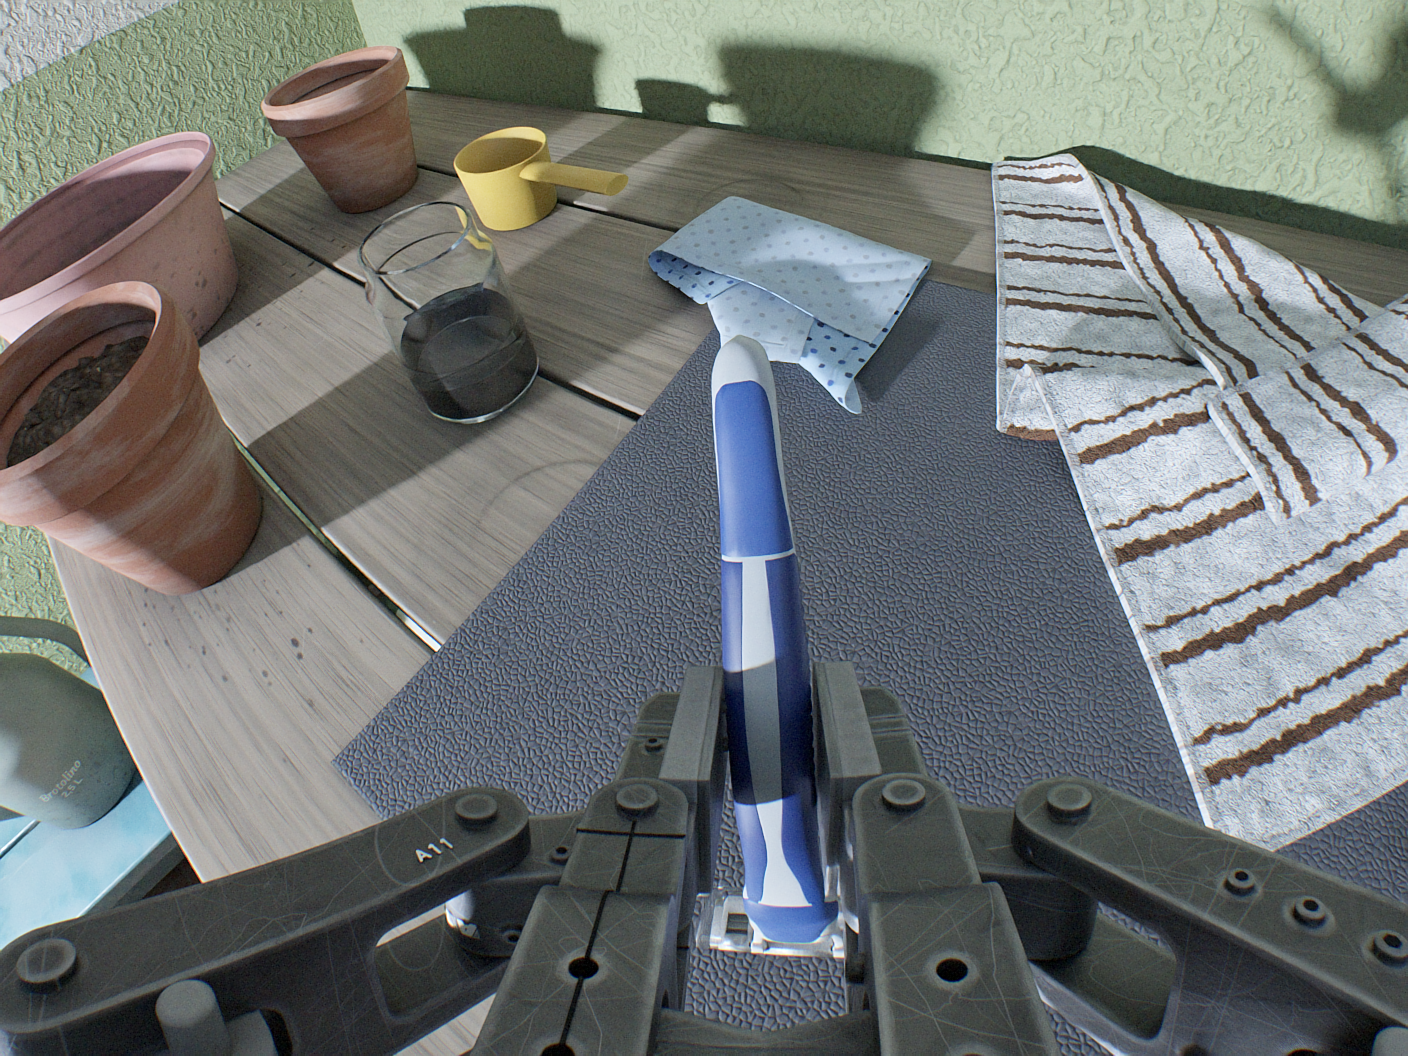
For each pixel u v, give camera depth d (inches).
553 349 13.46
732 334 12.21
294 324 15.72
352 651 8.11
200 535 8.73
